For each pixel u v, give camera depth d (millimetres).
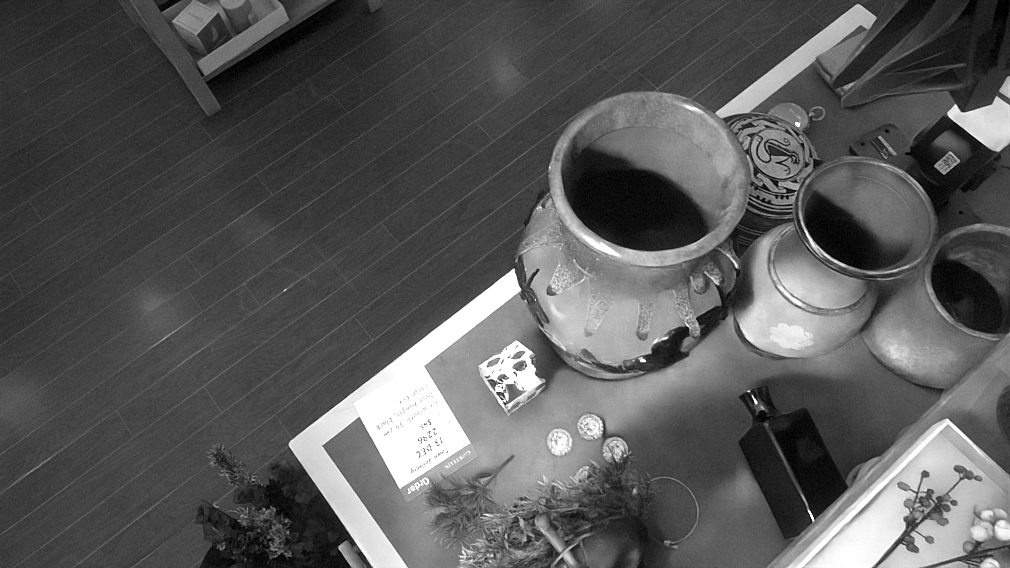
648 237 863
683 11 2017
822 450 734
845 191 687
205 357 1699
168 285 1772
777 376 867
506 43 2004
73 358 1712
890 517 564
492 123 1909
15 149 1942
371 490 838
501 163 1862
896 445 589
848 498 573
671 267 606
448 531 816
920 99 1003
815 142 984
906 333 778
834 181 677
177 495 1583
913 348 778
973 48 485
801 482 723
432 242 1786
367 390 882
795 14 1996
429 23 2042
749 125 867
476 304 918
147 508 1576
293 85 1982
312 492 967
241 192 1862
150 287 1773
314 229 1813
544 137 1885
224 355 1698
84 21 2099
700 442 842
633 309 677
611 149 674
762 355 872
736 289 791
